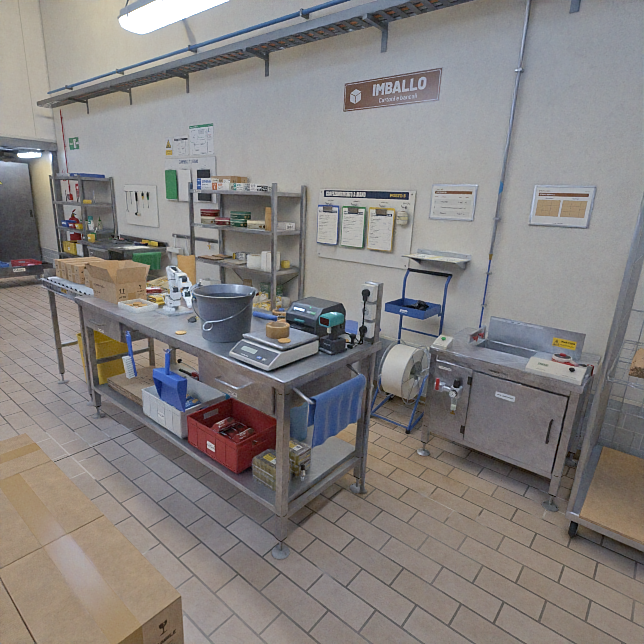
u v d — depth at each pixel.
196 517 2.091
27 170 7.631
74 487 1.029
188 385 2.726
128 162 5.505
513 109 2.537
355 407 1.879
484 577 1.821
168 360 2.049
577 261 2.510
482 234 2.829
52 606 0.733
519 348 2.584
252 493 1.929
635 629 1.621
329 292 3.763
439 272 2.994
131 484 2.308
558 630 1.605
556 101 2.428
